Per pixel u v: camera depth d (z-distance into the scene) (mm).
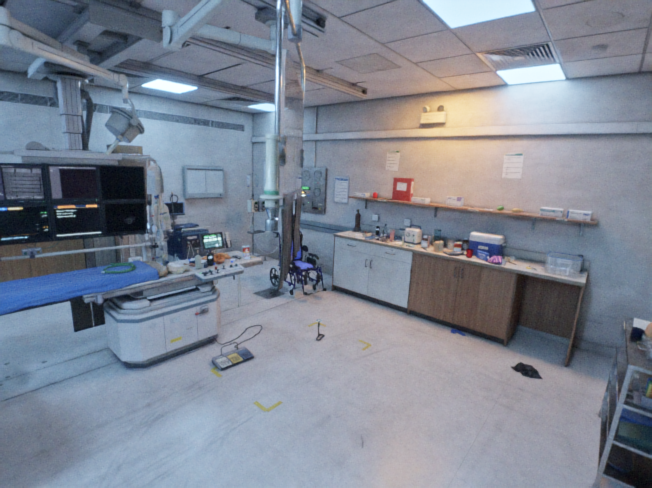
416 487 1952
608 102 3264
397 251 4397
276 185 848
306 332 3834
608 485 1976
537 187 3776
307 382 2920
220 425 2371
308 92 4749
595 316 3570
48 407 2424
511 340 3836
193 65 3653
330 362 3248
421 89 4280
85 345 3305
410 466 2099
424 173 4628
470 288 3842
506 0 2003
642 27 2204
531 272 3394
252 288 5162
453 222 4457
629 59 2785
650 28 2206
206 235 3927
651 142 3096
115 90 4891
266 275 5826
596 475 1939
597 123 3311
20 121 4135
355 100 5140
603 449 2085
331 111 5514
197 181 6049
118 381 2785
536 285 3889
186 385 2791
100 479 1886
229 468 2025
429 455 2190
